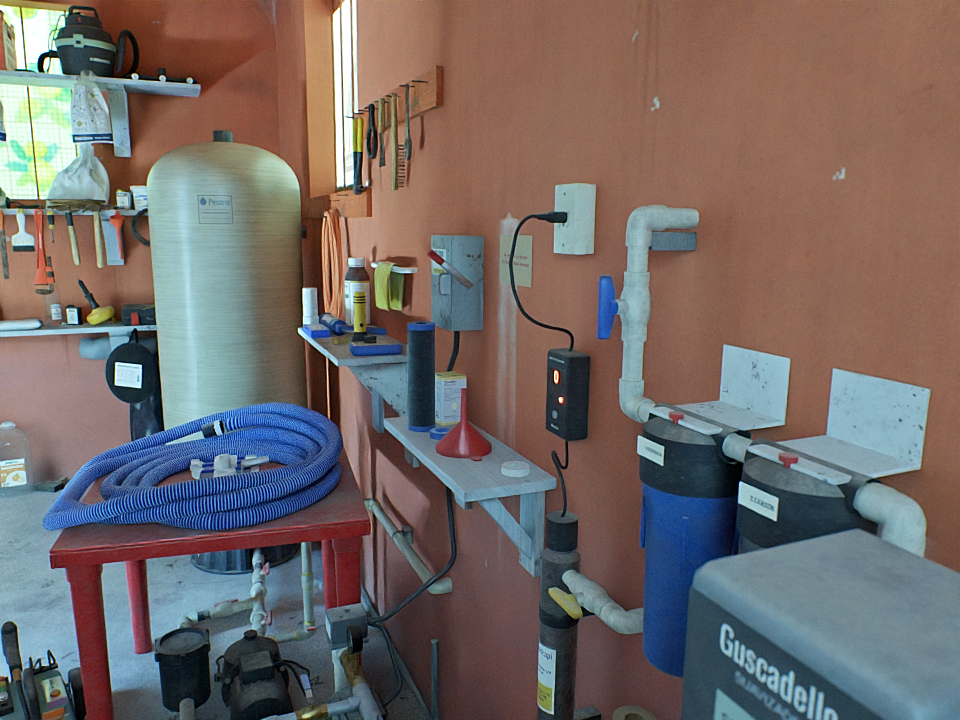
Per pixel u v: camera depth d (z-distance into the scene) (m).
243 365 2.905
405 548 2.176
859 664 0.362
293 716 1.605
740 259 0.892
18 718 1.870
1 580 3.036
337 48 3.421
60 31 3.651
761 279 0.862
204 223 2.770
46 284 3.757
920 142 0.667
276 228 2.910
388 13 2.170
